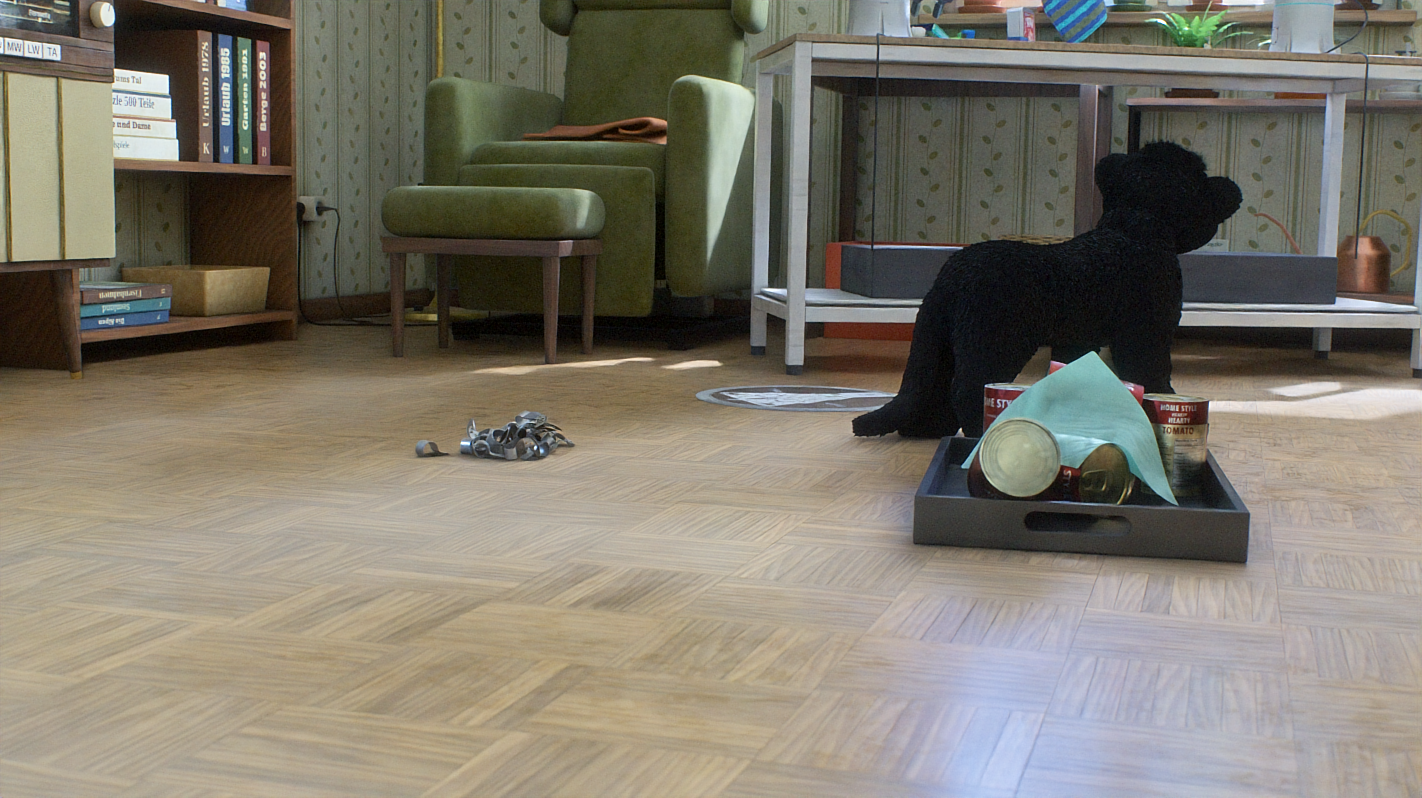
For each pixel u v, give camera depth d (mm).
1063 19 4309
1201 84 3814
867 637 1320
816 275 4772
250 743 1033
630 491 1961
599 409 2721
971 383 2343
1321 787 991
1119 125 4482
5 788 944
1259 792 981
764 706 1133
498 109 4059
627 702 1136
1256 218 4405
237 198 3883
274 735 1050
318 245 4495
